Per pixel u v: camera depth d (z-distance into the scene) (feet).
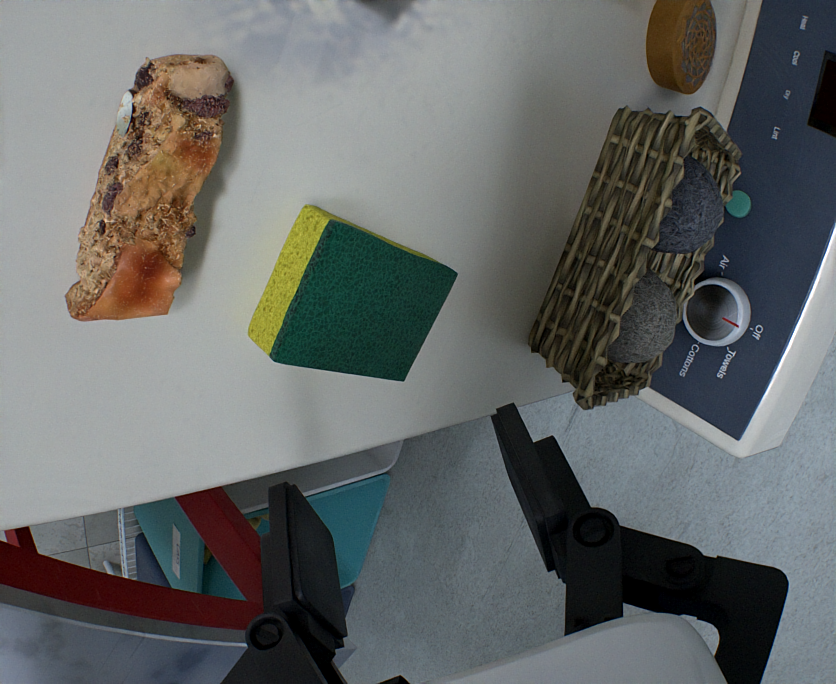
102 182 0.480
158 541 3.187
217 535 1.660
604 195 1.126
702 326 1.509
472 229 0.963
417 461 3.499
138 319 0.607
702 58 1.113
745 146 1.434
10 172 0.413
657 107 1.220
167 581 3.348
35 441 0.558
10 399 0.513
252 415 0.808
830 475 1.944
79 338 0.558
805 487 2.022
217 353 0.714
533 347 1.274
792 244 1.381
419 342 0.877
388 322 0.805
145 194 0.472
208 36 0.500
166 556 3.109
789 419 1.664
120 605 0.864
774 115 1.355
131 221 0.481
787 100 1.317
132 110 0.456
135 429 0.668
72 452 0.607
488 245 1.016
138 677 0.865
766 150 1.392
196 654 0.964
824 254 1.323
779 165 1.373
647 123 1.043
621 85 1.072
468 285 1.030
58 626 0.677
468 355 1.140
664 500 2.474
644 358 1.221
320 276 0.678
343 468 3.304
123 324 0.595
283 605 0.412
